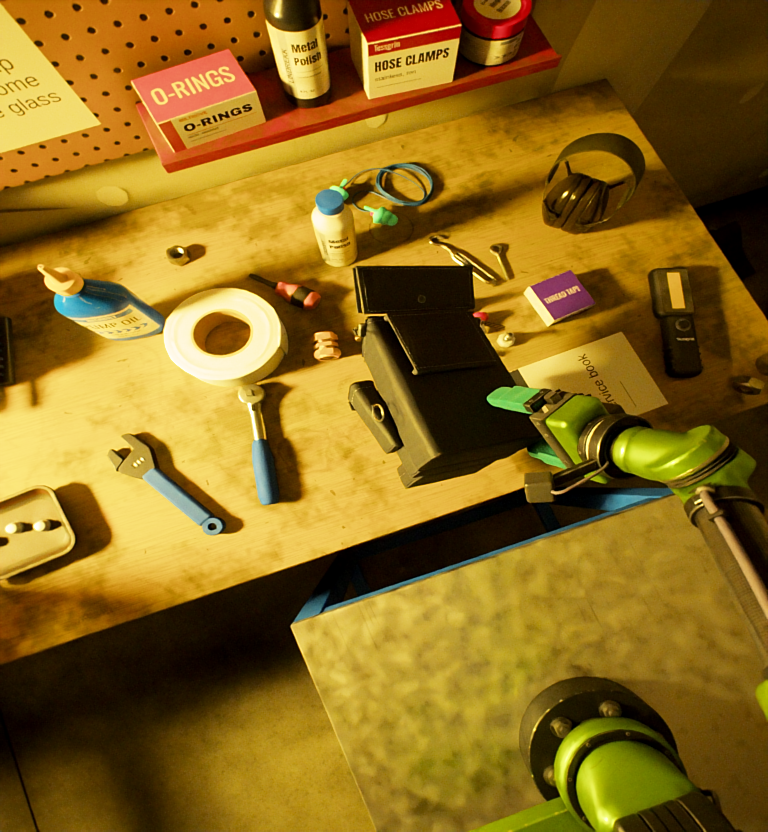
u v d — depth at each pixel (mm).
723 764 653
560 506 1627
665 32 833
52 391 767
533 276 816
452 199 841
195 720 1488
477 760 650
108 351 781
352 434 761
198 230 823
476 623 683
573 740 573
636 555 704
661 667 675
